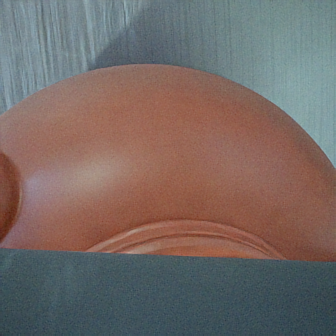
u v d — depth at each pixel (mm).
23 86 188
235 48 194
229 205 146
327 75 201
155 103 149
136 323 57
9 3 181
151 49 190
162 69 160
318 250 154
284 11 193
